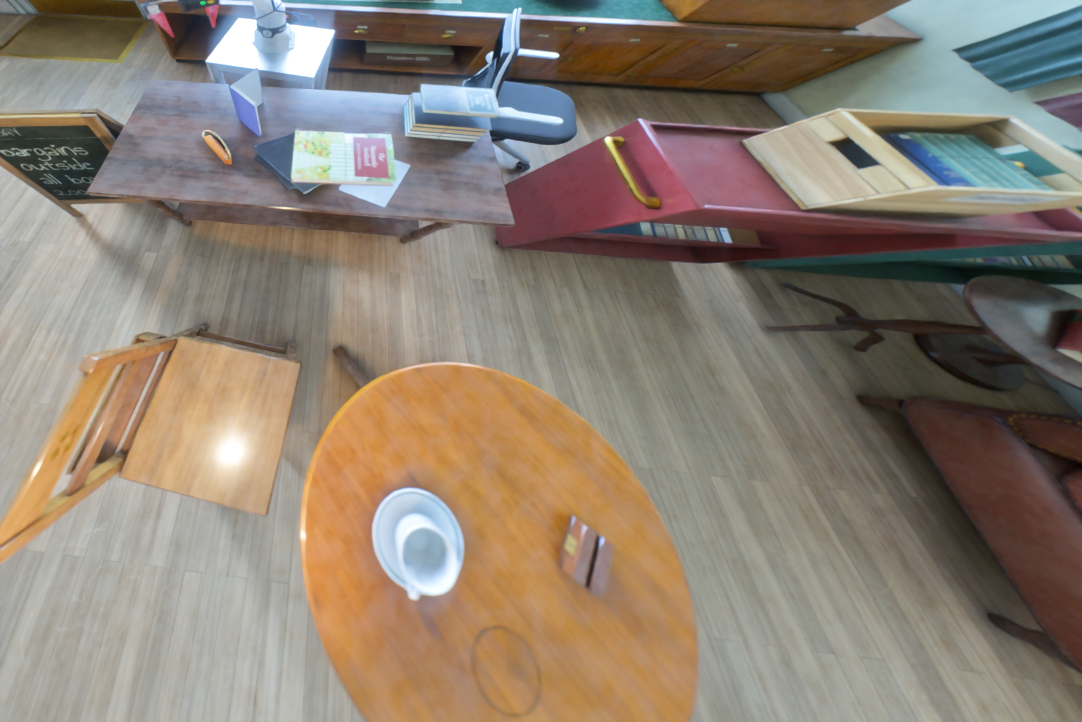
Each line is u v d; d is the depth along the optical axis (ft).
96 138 3.726
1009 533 3.048
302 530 1.911
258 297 4.774
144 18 8.881
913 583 3.241
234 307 4.694
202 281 4.903
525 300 4.765
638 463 3.745
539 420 2.206
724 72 6.588
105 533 3.413
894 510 3.535
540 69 6.975
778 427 3.937
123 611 3.121
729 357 4.359
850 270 4.646
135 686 2.883
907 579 3.255
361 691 1.598
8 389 4.124
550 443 2.138
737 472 3.705
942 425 3.475
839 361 4.337
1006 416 3.215
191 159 3.379
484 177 3.266
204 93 3.951
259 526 3.447
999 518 3.103
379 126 3.654
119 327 4.537
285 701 2.843
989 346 4.344
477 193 3.158
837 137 2.473
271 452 2.742
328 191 3.165
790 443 3.852
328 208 3.058
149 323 4.568
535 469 2.065
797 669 2.948
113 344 4.417
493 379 2.339
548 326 4.567
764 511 3.526
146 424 2.845
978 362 4.221
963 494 3.286
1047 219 2.564
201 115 3.740
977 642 3.038
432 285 4.883
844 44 5.722
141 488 3.609
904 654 2.997
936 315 4.670
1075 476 2.898
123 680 2.901
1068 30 4.227
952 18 5.194
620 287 4.877
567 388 4.154
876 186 2.288
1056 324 3.060
